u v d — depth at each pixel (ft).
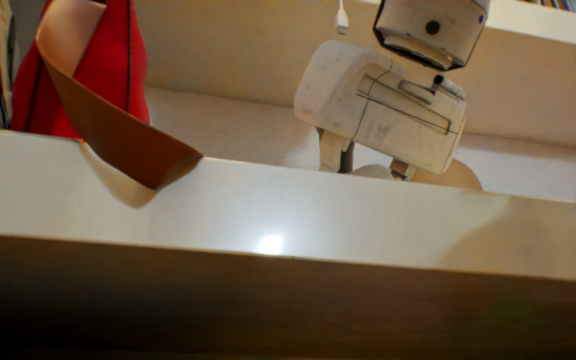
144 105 1.817
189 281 1.590
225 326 2.300
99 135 1.255
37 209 1.251
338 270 1.467
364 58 1.576
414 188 1.524
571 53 3.290
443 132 1.951
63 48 1.576
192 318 2.135
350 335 2.500
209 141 3.629
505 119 3.997
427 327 2.286
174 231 1.314
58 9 1.630
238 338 2.609
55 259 1.390
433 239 1.486
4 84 2.089
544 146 4.343
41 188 1.269
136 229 1.293
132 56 1.736
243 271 1.484
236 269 1.465
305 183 1.444
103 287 1.667
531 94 3.696
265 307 1.928
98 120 1.244
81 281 1.600
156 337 2.599
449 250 1.487
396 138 1.803
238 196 1.385
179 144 1.251
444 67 1.776
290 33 3.141
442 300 1.802
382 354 3.137
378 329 2.342
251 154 3.675
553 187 4.230
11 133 1.315
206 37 3.179
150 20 3.049
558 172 4.292
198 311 2.004
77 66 1.588
